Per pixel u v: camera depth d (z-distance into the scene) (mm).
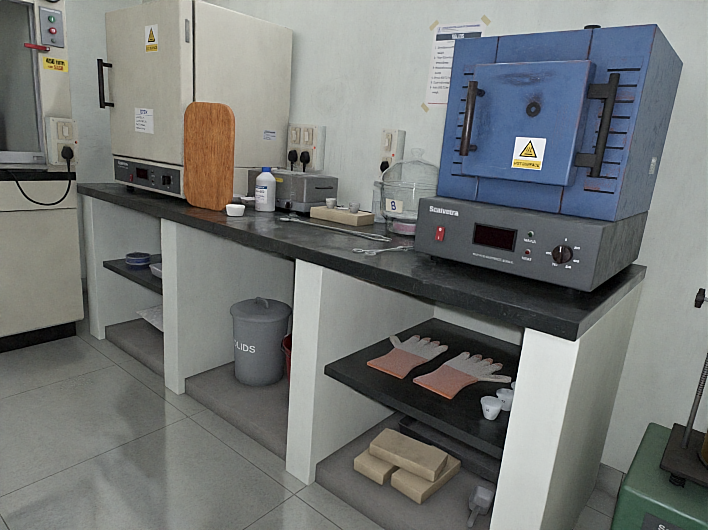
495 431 1212
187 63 1859
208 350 2114
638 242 1399
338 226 1735
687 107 1357
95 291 2440
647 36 987
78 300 2434
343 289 1484
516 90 1110
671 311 1453
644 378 1527
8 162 2099
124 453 1656
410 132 1944
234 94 2047
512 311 992
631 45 1007
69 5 2765
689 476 1111
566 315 949
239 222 1660
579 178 1109
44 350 2342
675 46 1355
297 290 1464
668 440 1250
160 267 2307
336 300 1469
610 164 1064
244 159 2160
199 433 1797
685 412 1468
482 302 1032
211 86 1956
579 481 1366
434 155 1889
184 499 1471
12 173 2072
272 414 1832
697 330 1418
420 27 1849
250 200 1982
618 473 1609
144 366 2264
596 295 1108
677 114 1374
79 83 2892
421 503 1431
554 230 1074
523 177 1129
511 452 1084
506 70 1118
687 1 1324
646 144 1166
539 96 1080
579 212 1119
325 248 1367
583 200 1110
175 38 1832
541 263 1103
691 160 1369
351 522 1434
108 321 2516
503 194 1229
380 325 1694
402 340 1733
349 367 1494
